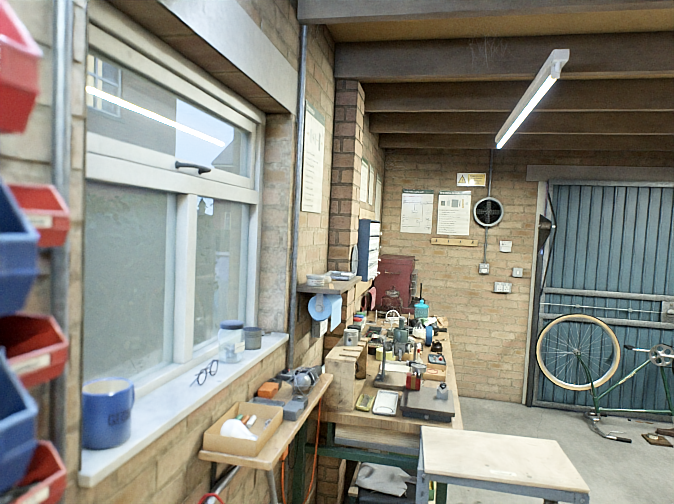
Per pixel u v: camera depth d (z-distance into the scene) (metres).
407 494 2.006
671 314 3.891
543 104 2.510
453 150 4.297
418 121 3.237
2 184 0.352
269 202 1.604
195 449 1.036
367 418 1.656
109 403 0.750
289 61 1.508
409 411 1.658
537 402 4.207
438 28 1.929
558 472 1.310
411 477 2.093
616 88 2.432
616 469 3.142
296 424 1.206
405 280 3.727
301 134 1.622
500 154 4.212
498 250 4.258
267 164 1.600
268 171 1.599
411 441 1.714
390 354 2.366
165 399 0.976
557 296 4.157
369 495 1.984
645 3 1.341
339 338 2.243
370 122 3.307
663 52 1.856
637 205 3.976
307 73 1.724
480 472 1.289
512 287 4.247
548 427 3.779
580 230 4.090
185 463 0.997
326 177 2.120
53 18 0.590
